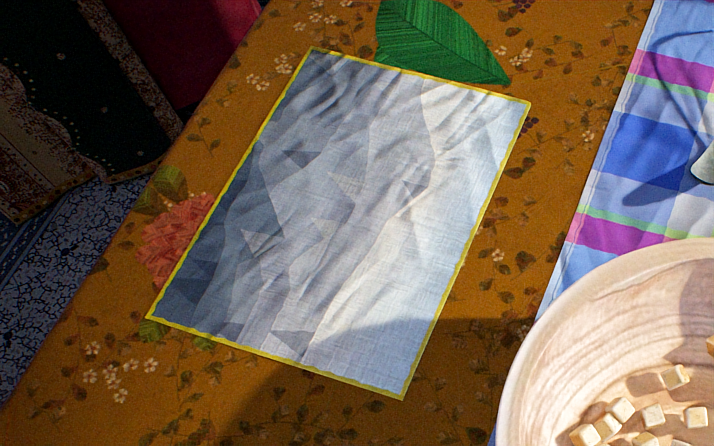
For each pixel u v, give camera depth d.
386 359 0.598
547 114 0.697
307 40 0.741
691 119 0.690
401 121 0.696
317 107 0.704
